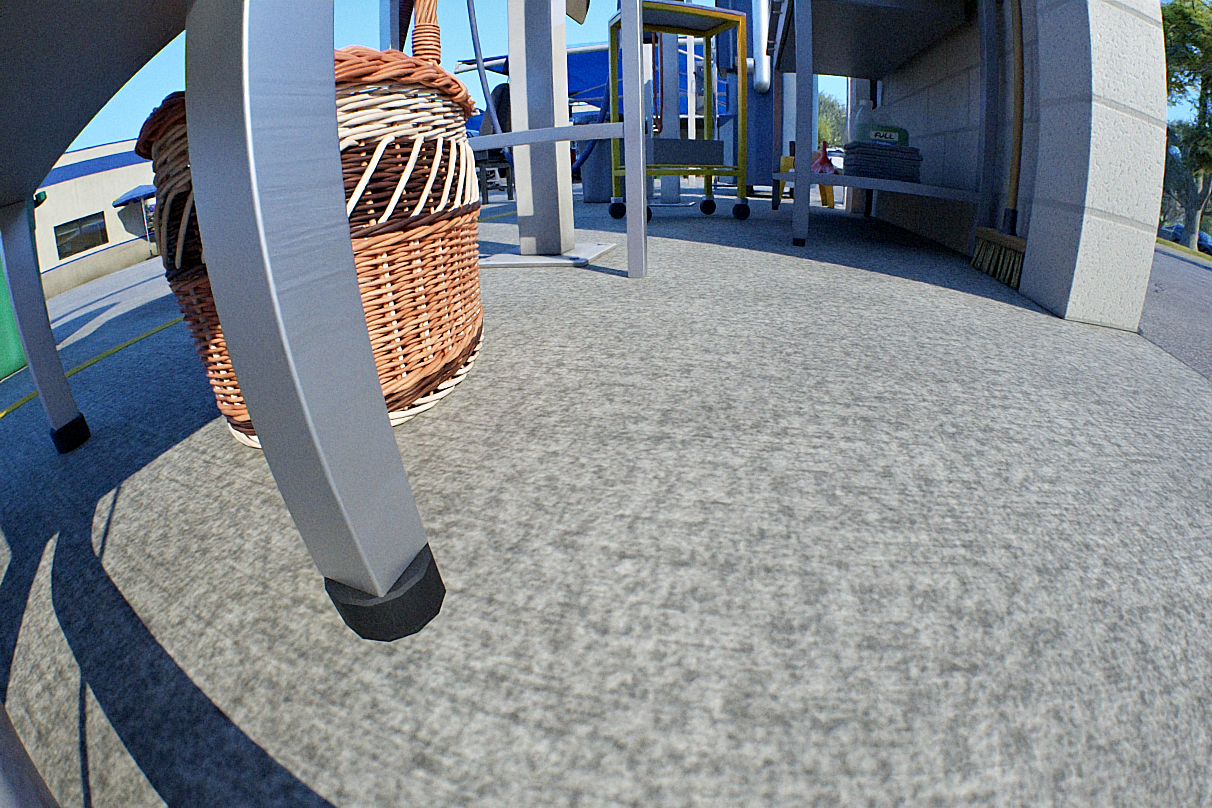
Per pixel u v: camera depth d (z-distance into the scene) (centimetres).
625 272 89.6
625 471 31.6
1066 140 58.3
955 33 109.9
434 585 20.5
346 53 23.2
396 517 18.7
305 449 14.6
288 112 11.0
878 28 117.2
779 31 149.8
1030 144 82.7
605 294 74.4
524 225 102.3
